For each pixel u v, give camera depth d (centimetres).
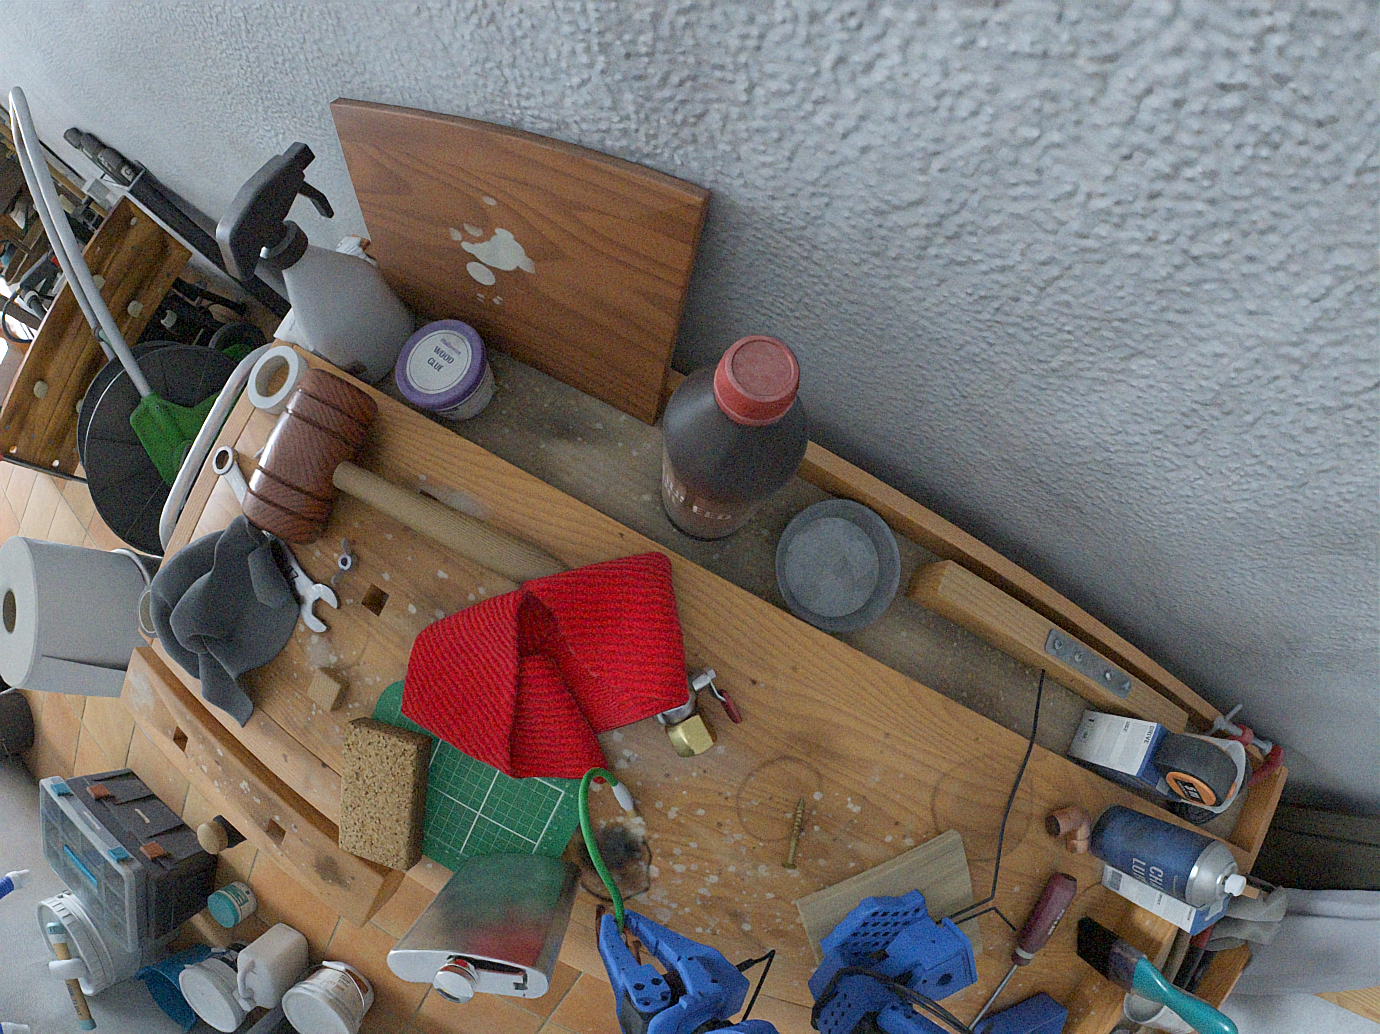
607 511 43.9
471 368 39.5
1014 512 38.1
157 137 41.2
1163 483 23.1
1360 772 24.8
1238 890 17.7
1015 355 23.7
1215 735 38.5
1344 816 28.1
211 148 40.8
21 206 100.3
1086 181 12.7
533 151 25.3
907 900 32.0
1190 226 11.0
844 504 41.9
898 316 26.5
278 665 37.2
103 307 46.5
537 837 35.2
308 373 34.0
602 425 45.1
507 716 34.8
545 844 35.1
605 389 43.2
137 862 80.2
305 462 33.2
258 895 108.4
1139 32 6.7
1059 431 26.4
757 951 33.9
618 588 34.9
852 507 41.9
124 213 60.4
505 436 44.9
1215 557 24.1
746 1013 22.8
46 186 30.6
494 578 38.5
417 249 37.6
